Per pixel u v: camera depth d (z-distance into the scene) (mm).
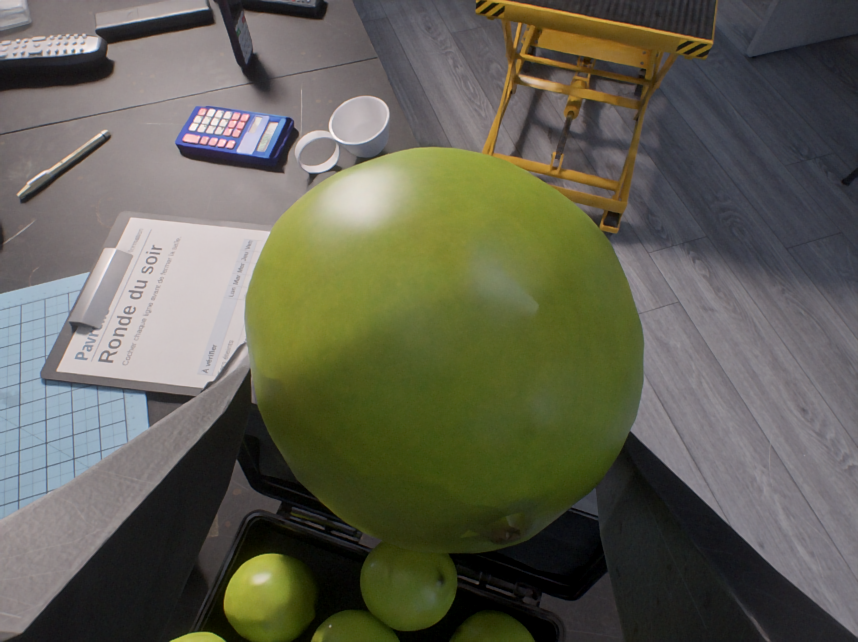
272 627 425
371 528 85
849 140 1871
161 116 812
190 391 599
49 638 58
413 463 74
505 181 88
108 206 730
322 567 508
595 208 1713
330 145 788
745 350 1483
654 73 1419
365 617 410
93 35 850
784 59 2074
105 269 660
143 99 830
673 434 1369
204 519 93
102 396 598
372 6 2200
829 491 1306
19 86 841
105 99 829
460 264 76
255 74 859
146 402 597
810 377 1447
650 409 1399
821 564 1228
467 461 74
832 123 1910
